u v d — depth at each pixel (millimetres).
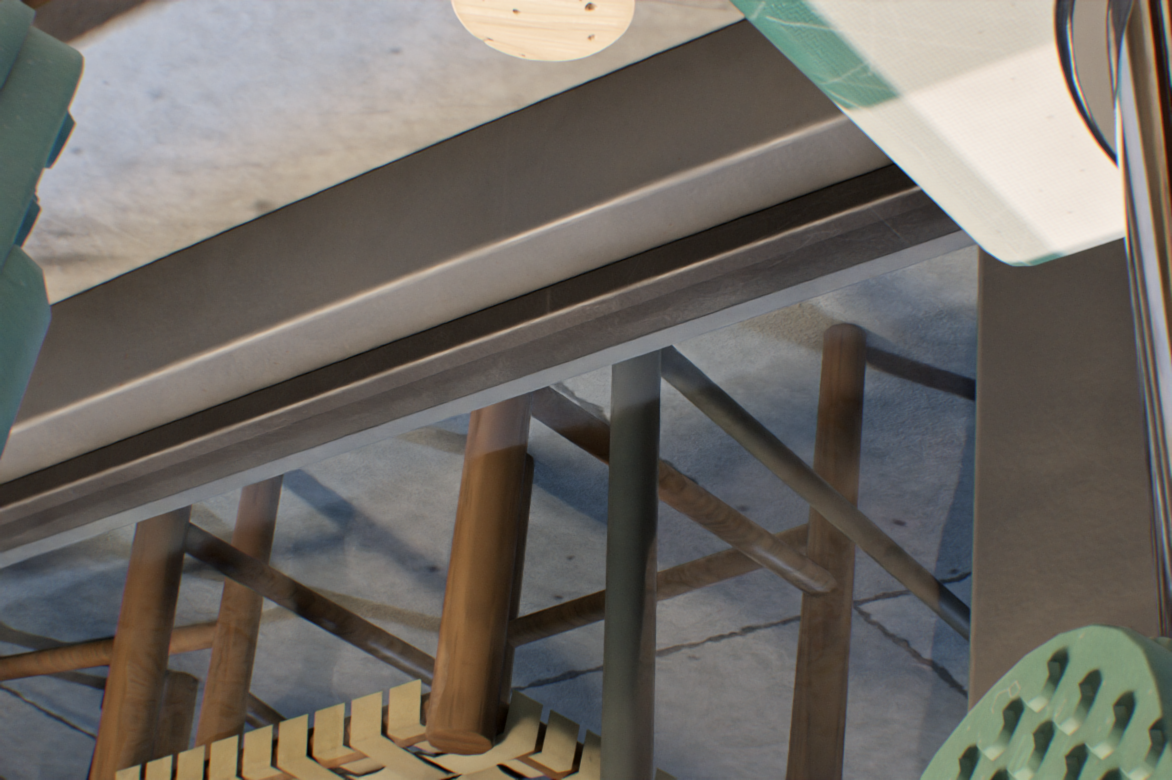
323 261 822
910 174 404
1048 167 395
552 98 789
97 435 889
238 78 797
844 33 373
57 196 859
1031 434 613
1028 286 635
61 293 909
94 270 895
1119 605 574
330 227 829
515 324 787
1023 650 585
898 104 385
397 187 816
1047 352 622
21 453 905
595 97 776
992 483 614
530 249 772
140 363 860
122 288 889
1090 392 608
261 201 852
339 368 831
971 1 364
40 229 877
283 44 781
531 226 766
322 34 776
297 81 796
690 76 753
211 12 771
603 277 772
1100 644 147
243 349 834
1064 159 392
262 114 812
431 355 805
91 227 873
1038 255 414
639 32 762
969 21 368
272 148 826
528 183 776
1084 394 609
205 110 812
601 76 781
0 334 105
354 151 824
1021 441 614
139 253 884
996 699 154
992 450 619
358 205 825
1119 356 607
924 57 376
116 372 867
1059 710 146
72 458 905
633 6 216
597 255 772
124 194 855
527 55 222
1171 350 232
